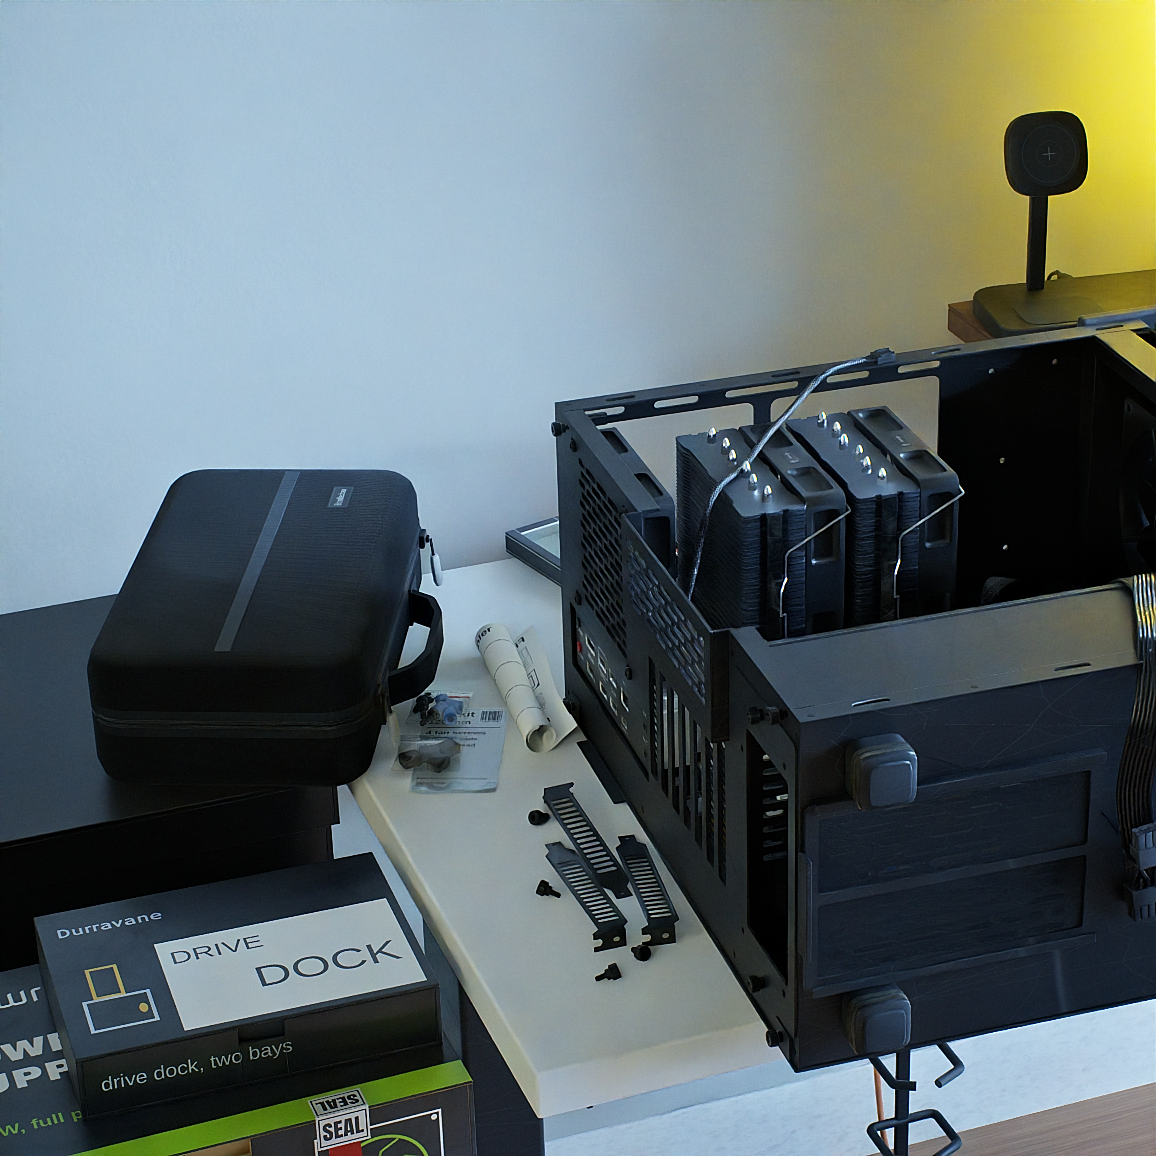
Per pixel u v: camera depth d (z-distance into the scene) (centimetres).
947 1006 153.8
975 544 194.1
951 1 216.6
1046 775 148.6
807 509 169.4
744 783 153.5
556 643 197.3
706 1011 158.0
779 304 222.4
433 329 213.3
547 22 206.4
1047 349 189.3
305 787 182.0
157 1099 159.6
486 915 167.2
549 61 207.7
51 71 195.7
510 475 220.6
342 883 171.9
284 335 209.5
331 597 184.0
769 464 179.4
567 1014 158.2
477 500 220.5
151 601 184.3
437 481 218.6
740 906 157.8
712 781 172.8
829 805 145.2
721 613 175.8
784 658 151.0
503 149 209.3
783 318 223.0
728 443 175.9
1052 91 222.8
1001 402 190.0
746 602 170.6
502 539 222.6
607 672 179.6
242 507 196.7
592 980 161.0
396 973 163.3
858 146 219.0
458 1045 194.9
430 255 210.8
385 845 178.6
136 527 211.8
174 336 206.6
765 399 184.8
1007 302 218.7
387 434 215.6
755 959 156.6
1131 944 155.7
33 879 178.1
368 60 203.0
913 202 222.7
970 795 147.9
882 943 150.3
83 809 179.5
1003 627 153.4
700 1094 252.4
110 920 169.1
